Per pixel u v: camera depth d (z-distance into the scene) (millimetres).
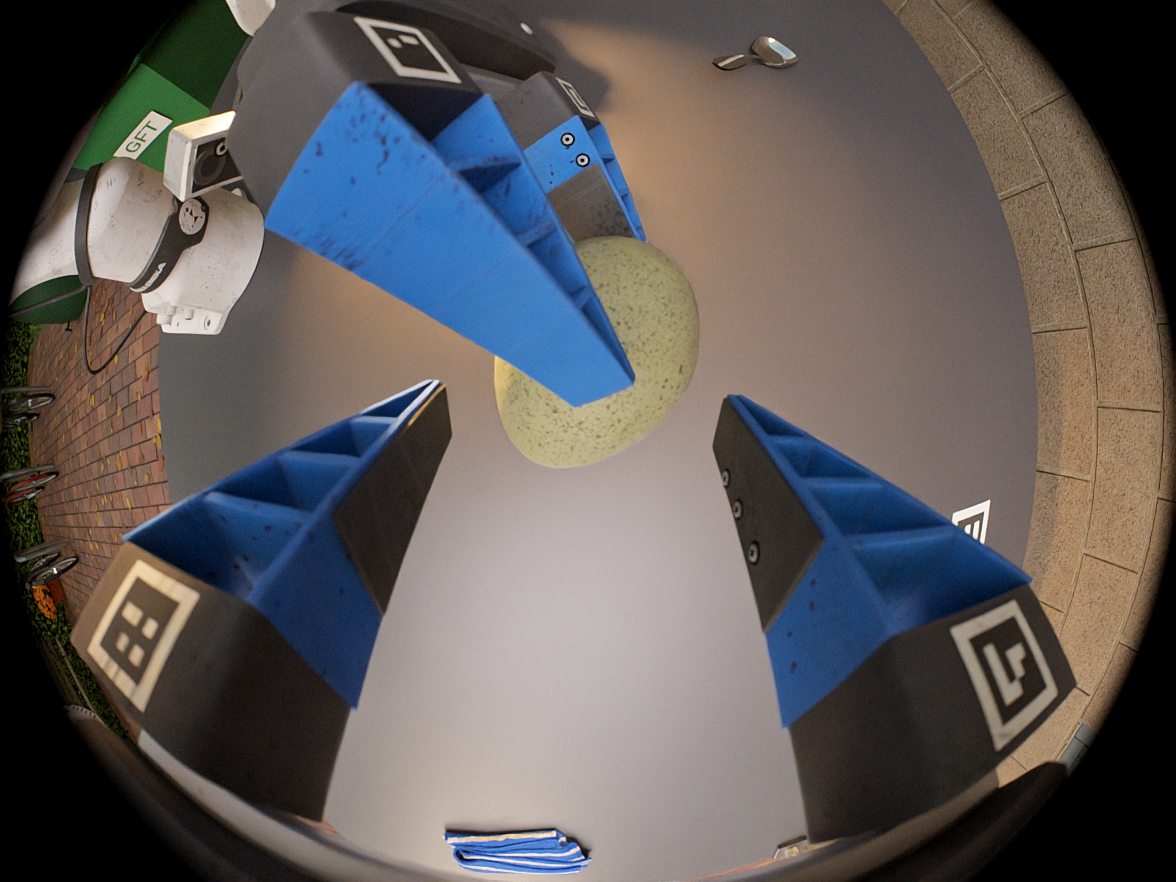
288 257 318
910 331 335
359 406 332
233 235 272
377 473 61
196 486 334
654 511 343
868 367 337
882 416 341
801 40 303
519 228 75
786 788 380
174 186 67
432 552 343
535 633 350
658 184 322
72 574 1145
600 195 121
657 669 355
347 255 56
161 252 186
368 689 354
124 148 333
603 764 366
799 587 54
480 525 341
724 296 331
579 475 340
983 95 308
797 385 337
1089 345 294
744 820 385
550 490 340
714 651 355
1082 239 234
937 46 334
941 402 342
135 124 297
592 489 341
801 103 314
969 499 352
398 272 61
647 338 96
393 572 66
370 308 326
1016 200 382
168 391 324
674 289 100
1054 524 418
